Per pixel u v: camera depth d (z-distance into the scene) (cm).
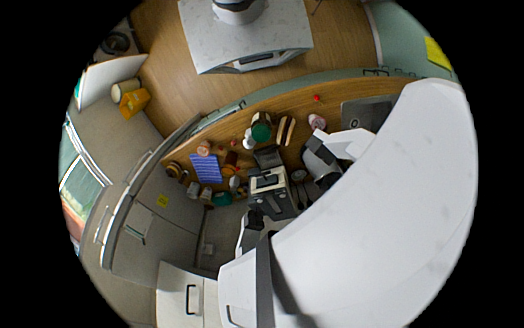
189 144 53.2
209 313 16.9
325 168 44.6
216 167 64.3
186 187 80.2
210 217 88.7
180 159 59.3
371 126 65.5
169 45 53.2
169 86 88.8
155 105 99.1
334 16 42.5
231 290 5.4
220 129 49.7
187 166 63.6
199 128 85.9
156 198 52.4
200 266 59.0
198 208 85.4
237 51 26.6
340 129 52.0
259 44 25.5
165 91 91.3
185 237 62.7
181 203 70.9
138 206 38.6
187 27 15.2
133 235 29.2
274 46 26.2
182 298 20.8
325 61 85.8
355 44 62.9
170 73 78.2
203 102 112.6
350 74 50.5
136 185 40.8
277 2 12.9
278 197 42.0
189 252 59.6
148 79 71.8
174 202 65.2
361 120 64.0
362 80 33.4
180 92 97.9
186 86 94.9
